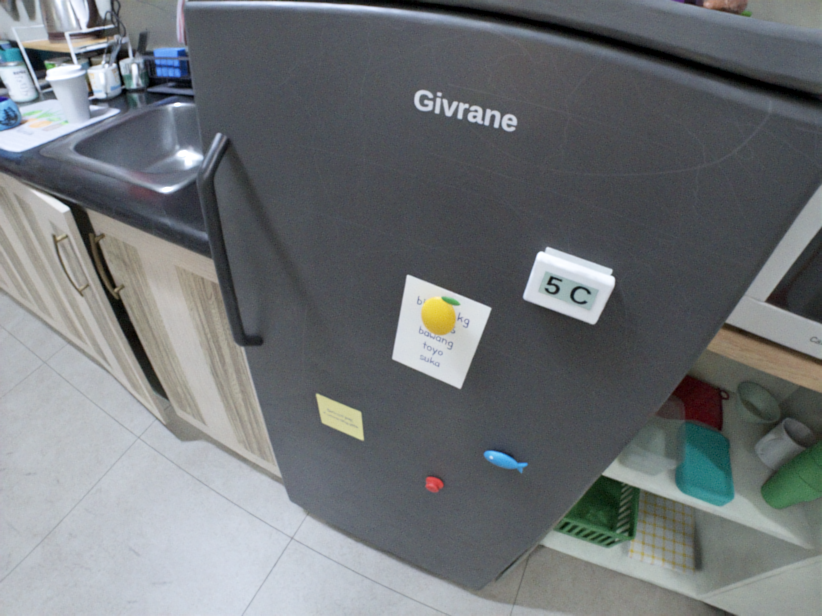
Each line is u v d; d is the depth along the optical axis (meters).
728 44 0.195
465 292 0.393
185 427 1.252
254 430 0.935
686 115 0.228
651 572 0.931
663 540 0.978
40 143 0.785
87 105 0.884
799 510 0.685
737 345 0.470
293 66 0.324
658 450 0.789
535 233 0.328
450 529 0.730
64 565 0.886
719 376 0.914
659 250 0.289
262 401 0.726
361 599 0.942
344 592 0.951
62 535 0.938
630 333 0.341
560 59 0.243
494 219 0.336
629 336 0.343
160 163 1.020
